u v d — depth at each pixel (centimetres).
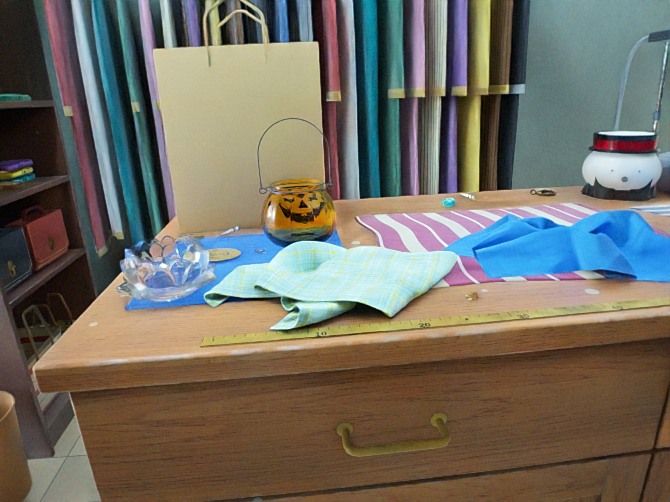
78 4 167.1
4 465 123.2
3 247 138.5
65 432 159.1
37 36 205.4
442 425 45.9
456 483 50.5
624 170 84.0
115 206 191.0
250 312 47.9
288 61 71.6
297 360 41.3
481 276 54.1
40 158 170.3
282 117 74.2
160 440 45.2
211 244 71.2
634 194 85.1
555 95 239.9
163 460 46.0
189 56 70.1
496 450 49.5
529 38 229.6
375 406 46.2
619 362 47.2
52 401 160.6
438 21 177.3
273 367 41.3
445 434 44.6
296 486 48.6
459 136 202.8
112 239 243.5
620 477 52.7
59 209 173.6
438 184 209.6
